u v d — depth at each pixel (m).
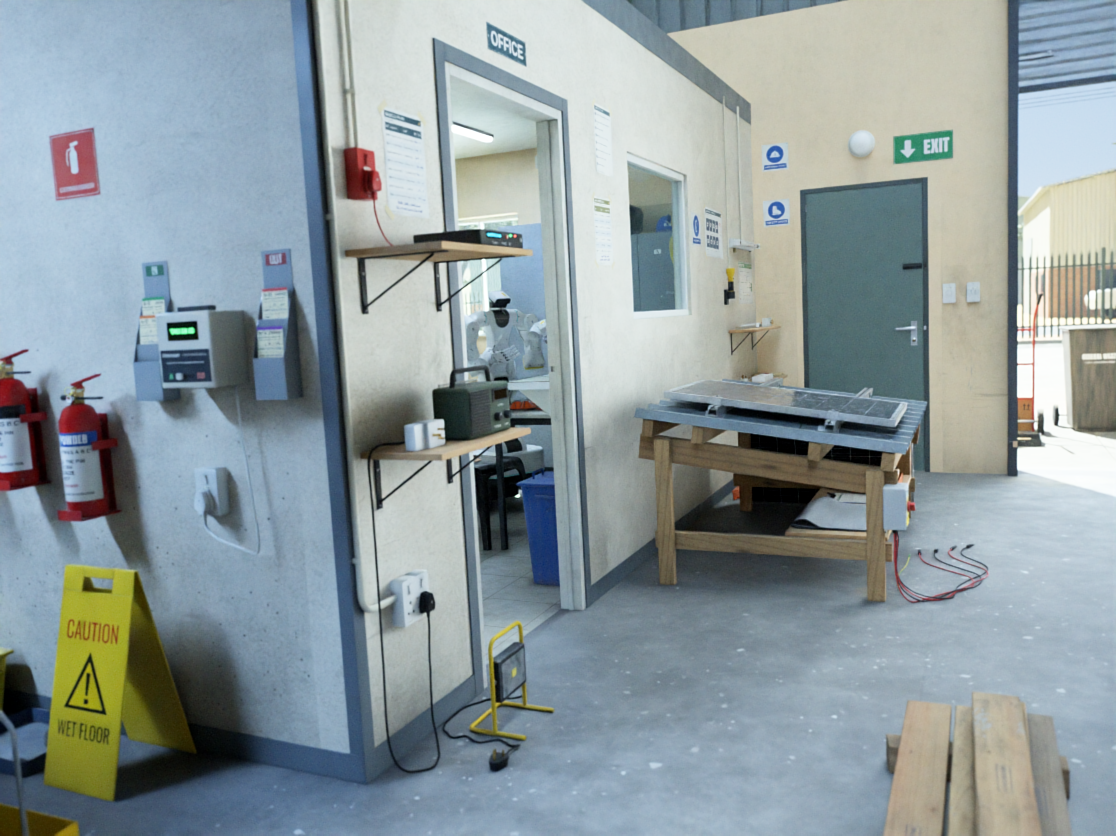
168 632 2.754
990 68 6.048
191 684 2.739
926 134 6.253
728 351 6.121
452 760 2.609
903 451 3.665
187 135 2.494
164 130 2.526
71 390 2.661
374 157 2.471
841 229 6.556
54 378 2.831
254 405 2.508
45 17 2.664
